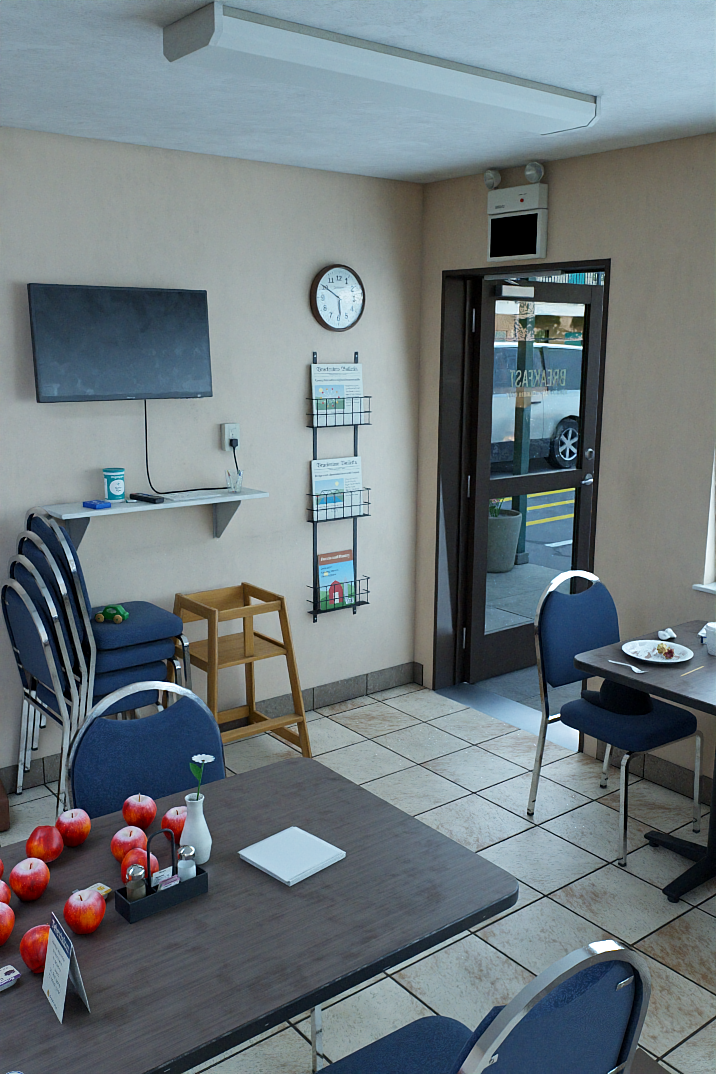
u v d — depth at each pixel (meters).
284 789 2.264
